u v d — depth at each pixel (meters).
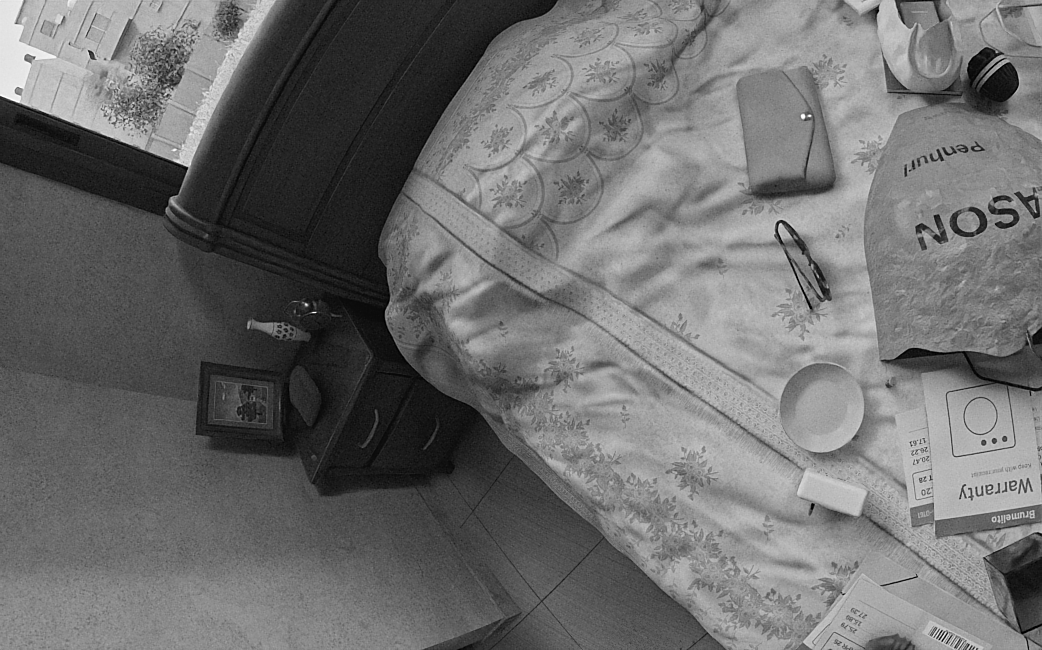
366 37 0.811
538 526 1.289
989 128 0.340
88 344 0.842
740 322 0.596
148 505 0.770
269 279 1.151
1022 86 0.349
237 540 0.882
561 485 0.843
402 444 1.270
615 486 0.656
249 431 1.093
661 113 0.717
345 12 0.755
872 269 0.480
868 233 0.487
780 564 0.482
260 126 0.782
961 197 0.344
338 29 0.770
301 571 0.934
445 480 1.567
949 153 0.370
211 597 0.706
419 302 0.887
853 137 0.522
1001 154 0.310
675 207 0.657
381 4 0.783
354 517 1.228
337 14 0.746
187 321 1.033
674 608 0.979
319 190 0.951
